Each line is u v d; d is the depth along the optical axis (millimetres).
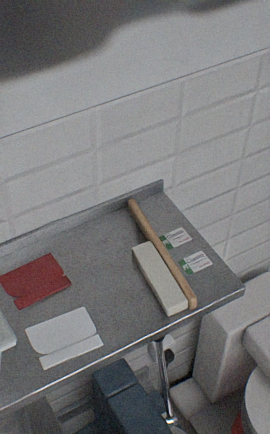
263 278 1879
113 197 1359
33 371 1105
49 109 1105
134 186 1371
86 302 1206
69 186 1263
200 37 1178
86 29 108
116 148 1261
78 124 1164
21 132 1104
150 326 1172
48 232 1303
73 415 1919
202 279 1248
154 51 1142
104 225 1341
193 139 1369
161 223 1347
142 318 1183
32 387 1084
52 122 1126
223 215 1643
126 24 151
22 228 1273
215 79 1277
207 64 1236
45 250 1292
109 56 1096
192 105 1294
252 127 1452
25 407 1538
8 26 93
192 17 1135
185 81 1236
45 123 1119
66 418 1907
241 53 1266
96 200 1336
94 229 1333
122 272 1256
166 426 1543
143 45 1119
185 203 1516
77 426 1913
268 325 1768
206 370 1998
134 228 1336
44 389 1088
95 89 1129
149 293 1223
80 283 1236
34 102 1078
